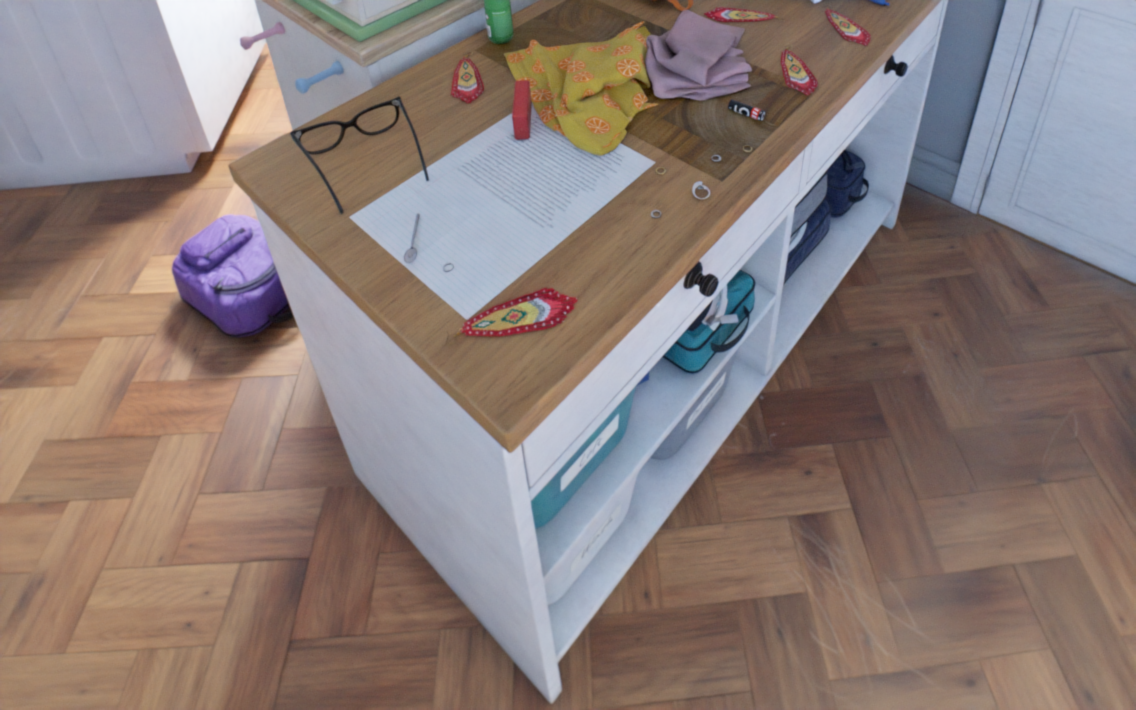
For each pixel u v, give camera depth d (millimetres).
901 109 1619
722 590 1107
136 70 1796
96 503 1214
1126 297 1567
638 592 1106
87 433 1323
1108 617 1055
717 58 1067
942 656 1022
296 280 948
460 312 711
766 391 1403
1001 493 1221
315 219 820
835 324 1533
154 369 1444
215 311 1461
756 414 1362
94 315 1556
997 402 1367
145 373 1436
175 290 1619
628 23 1193
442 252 778
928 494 1225
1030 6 1524
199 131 1908
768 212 1025
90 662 1017
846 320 1541
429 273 753
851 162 1671
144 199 1874
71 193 1891
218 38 2053
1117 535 1154
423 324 699
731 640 1048
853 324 1532
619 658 1031
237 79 2163
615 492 952
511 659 1031
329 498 1230
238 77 2172
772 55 1106
